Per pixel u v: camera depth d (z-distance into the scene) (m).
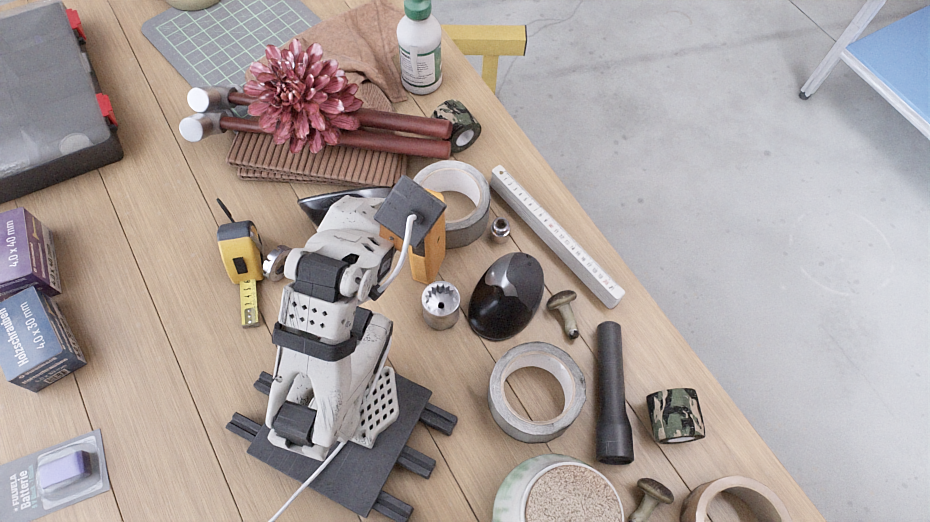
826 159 1.812
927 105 1.611
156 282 0.759
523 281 0.702
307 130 0.722
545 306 0.754
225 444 0.678
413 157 0.845
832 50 1.744
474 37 1.517
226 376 0.711
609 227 1.702
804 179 1.781
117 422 0.686
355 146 0.796
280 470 0.642
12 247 0.710
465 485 0.664
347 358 0.489
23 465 0.665
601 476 0.523
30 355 0.666
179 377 0.709
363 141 0.789
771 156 1.814
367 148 0.796
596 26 2.026
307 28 0.940
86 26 0.938
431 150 0.784
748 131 1.851
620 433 0.651
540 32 2.011
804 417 1.486
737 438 0.690
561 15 2.045
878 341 1.573
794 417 1.486
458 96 0.892
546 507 0.505
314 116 0.726
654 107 1.885
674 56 1.975
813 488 1.417
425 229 0.477
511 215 0.809
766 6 2.076
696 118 1.869
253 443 0.653
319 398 0.486
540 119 1.859
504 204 0.816
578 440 0.686
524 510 0.511
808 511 0.659
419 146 0.784
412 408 0.672
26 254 0.706
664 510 0.656
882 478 1.429
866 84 1.937
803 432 1.471
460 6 2.055
